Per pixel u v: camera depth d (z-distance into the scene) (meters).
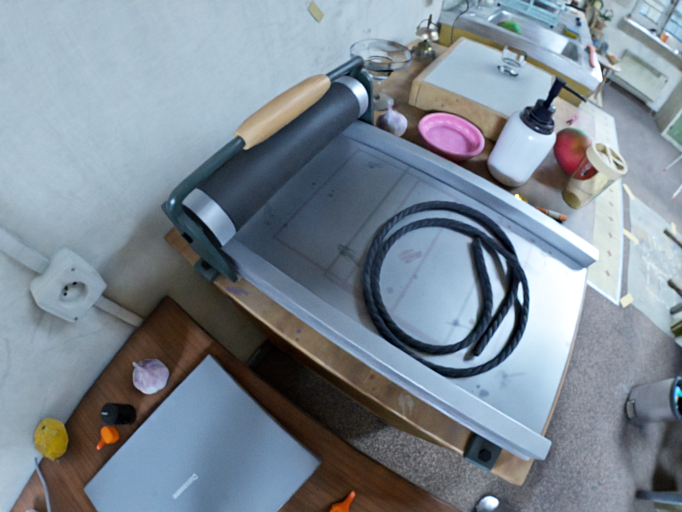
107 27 0.186
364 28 0.530
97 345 0.379
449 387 0.254
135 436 0.334
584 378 1.031
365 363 0.299
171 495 0.299
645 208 1.529
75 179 0.247
